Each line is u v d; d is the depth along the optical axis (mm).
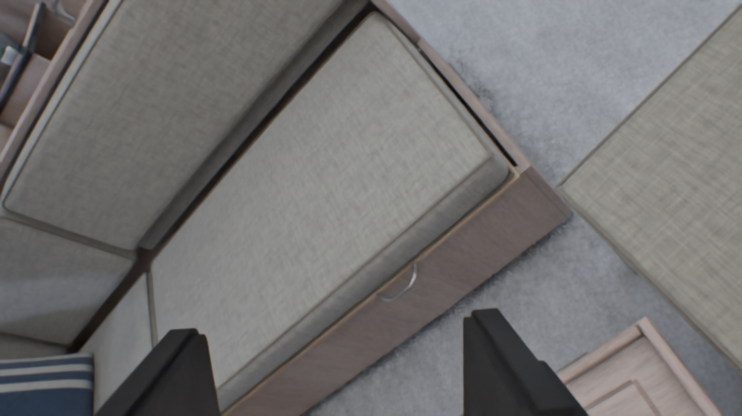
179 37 959
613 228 548
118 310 1448
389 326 1082
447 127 799
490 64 1343
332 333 1008
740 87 497
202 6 929
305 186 994
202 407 92
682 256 489
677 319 860
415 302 1037
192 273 1203
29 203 1123
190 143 1151
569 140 1117
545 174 1133
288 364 1023
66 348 1598
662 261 501
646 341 447
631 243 529
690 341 835
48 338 1508
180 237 1308
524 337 1048
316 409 1377
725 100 504
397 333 1128
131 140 1090
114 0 889
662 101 551
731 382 774
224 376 995
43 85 1013
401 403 1200
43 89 1019
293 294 925
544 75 1215
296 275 936
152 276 1365
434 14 1562
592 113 1098
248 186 1145
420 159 816
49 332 1489
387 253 826
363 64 1002
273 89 1173
